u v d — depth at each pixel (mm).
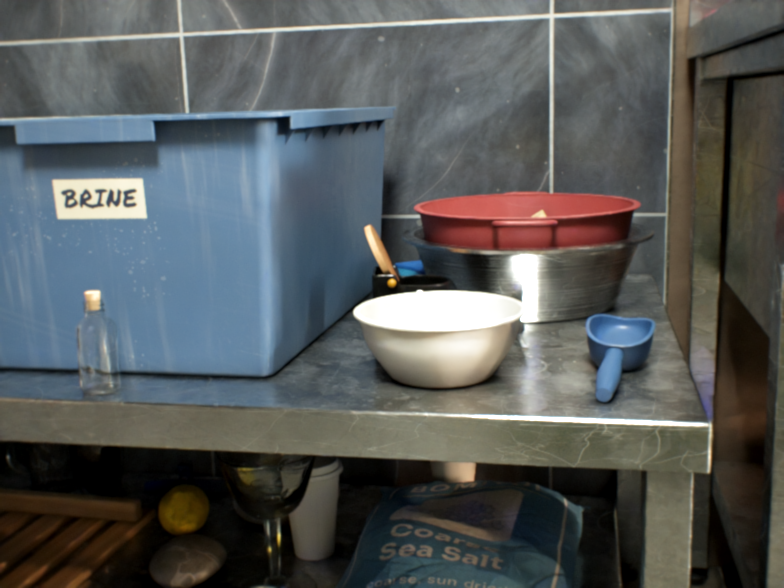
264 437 875
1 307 1005
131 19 1557
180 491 1430
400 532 1169
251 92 1541
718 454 1515
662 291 1471
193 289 949
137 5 1550
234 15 1520
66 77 1602
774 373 792
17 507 1505
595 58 1421
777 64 832
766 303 1056
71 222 960
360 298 1311
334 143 1125
